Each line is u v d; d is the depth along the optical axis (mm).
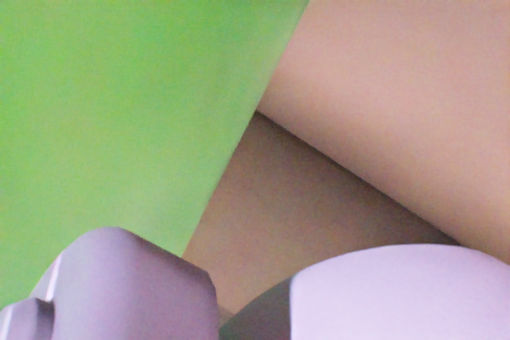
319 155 300
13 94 93
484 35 202
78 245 56
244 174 292
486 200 267
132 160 110
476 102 227
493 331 50
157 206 119
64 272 56
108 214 109
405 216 304
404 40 220
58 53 96
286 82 266
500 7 191
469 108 231
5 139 93
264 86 148
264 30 132
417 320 51
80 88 100
